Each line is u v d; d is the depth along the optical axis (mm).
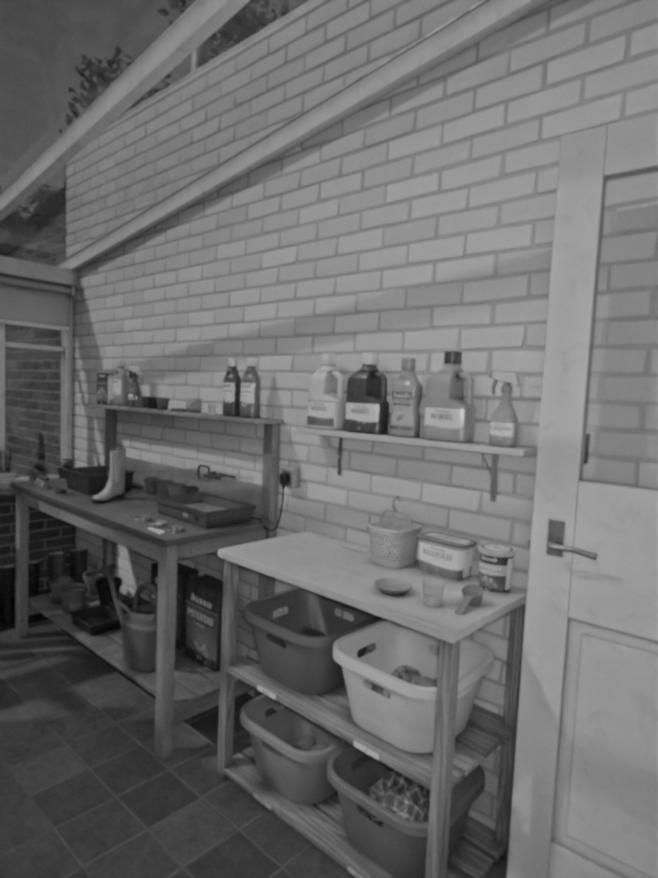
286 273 2418
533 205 1696
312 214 2306
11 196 2700
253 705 2108
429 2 1914
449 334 1899
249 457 2619
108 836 1800
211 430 2810
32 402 4334
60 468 3705
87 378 3705
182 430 2979
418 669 1921
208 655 2485
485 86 1787
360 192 2139
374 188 2094
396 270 2035
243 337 2625
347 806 1712
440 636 1409
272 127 2450
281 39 2397
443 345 1915
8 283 3462
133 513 2482
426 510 1977
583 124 1593
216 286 2747
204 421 2847
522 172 1718
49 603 3149
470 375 1782
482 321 1816
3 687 2646
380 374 2012
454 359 1794
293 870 1701
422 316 1967
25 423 4444
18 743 2241
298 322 2376
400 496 2051
